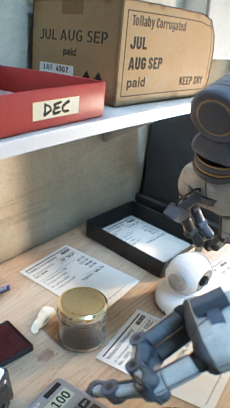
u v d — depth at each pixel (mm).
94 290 597
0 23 549
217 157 379
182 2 891
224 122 335
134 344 321
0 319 639
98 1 470
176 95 625
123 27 464
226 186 416
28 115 373
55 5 527
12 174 715
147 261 787
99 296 586
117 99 521
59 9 525
